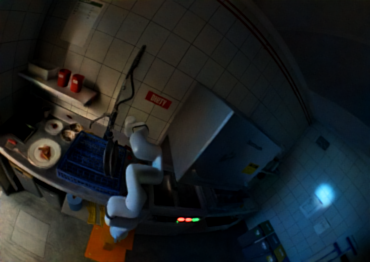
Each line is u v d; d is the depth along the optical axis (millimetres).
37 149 595
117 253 945
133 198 473
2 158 363
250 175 944
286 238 1471
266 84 1329
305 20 520
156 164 603
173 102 1237
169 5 757
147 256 1108
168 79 1110
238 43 1032
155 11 766
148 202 981
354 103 631
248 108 1457
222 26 925
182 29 895
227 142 679
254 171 925
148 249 1201
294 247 1232
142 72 1026
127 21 761
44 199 826
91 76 919
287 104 1569
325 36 474
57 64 741
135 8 713
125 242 603
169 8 773
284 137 1963
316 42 619
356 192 736
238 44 1037
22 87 584
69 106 985
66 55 738
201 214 1163
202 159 706
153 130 1352
